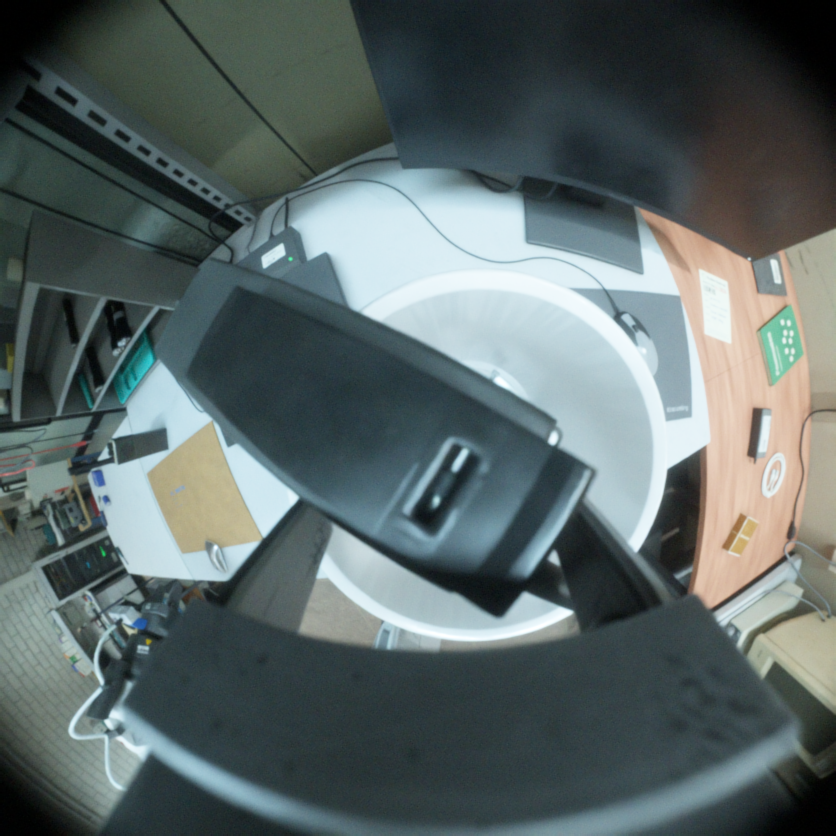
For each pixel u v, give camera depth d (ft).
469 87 0.374
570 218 1.040
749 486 1.076
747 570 1.133
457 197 1.156
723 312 0.968
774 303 0.806
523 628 0.551
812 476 0.835
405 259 1.266
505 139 0.572
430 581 0.219
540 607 0.579
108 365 1.253
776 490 0.974
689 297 1.029
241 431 0.193
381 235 1.260
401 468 0.167
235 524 1.720
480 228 1.174
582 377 0.659
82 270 0.551
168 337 0.291
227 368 0.206
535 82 0.312
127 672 0.557
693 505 2.757
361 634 4.715
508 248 1.172
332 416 0.179
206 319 0.279
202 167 0.767
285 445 0.184
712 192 0.388
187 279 1.326
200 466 1.700
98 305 0.702
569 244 1.075
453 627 0.598
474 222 1.172
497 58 0.267
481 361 1.277
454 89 0.389
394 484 0.166
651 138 0.339
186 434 1.702
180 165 0.617
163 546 2.105
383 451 0.170
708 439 1.092
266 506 1.642
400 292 0.473
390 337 0.242
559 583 0.256
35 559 3.358
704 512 1.215
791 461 0.928
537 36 0.191
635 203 0.661
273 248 1.236
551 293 0.434
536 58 0.243
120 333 1.046
